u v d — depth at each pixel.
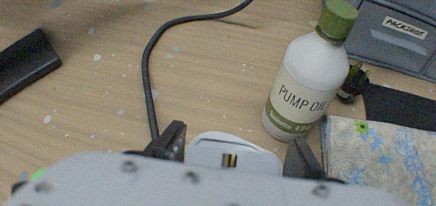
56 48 0.289
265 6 0.379
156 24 0.330
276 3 0.388
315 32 0.177
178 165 0.068
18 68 0.249
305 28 0.357
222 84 0.280
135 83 0.269
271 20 0.359
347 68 0.180
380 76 0.316
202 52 0.306
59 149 0.215
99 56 0.287
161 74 0.280
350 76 0.262
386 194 0.064
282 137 0.237
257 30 0.341
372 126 0.237
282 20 0.362
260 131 0.250
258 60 0.307
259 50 0.318
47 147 0.214
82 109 0.243
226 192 0.058
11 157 0.201
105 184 0.054
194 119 0.251
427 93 0.310
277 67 0.304
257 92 0.278
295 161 0.120
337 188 0.065
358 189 0.065
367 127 0.236
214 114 0.256
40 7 0.339
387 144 0.231
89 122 0.236
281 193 0.060
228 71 0.292
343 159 0.225
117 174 0.059
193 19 0.336
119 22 0.327
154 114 0.243
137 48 0.300
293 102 0.199
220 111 0.259
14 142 0.211
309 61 0.175
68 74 0.267
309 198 0.059
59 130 0.226
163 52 0.300
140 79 0.273
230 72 0.291
